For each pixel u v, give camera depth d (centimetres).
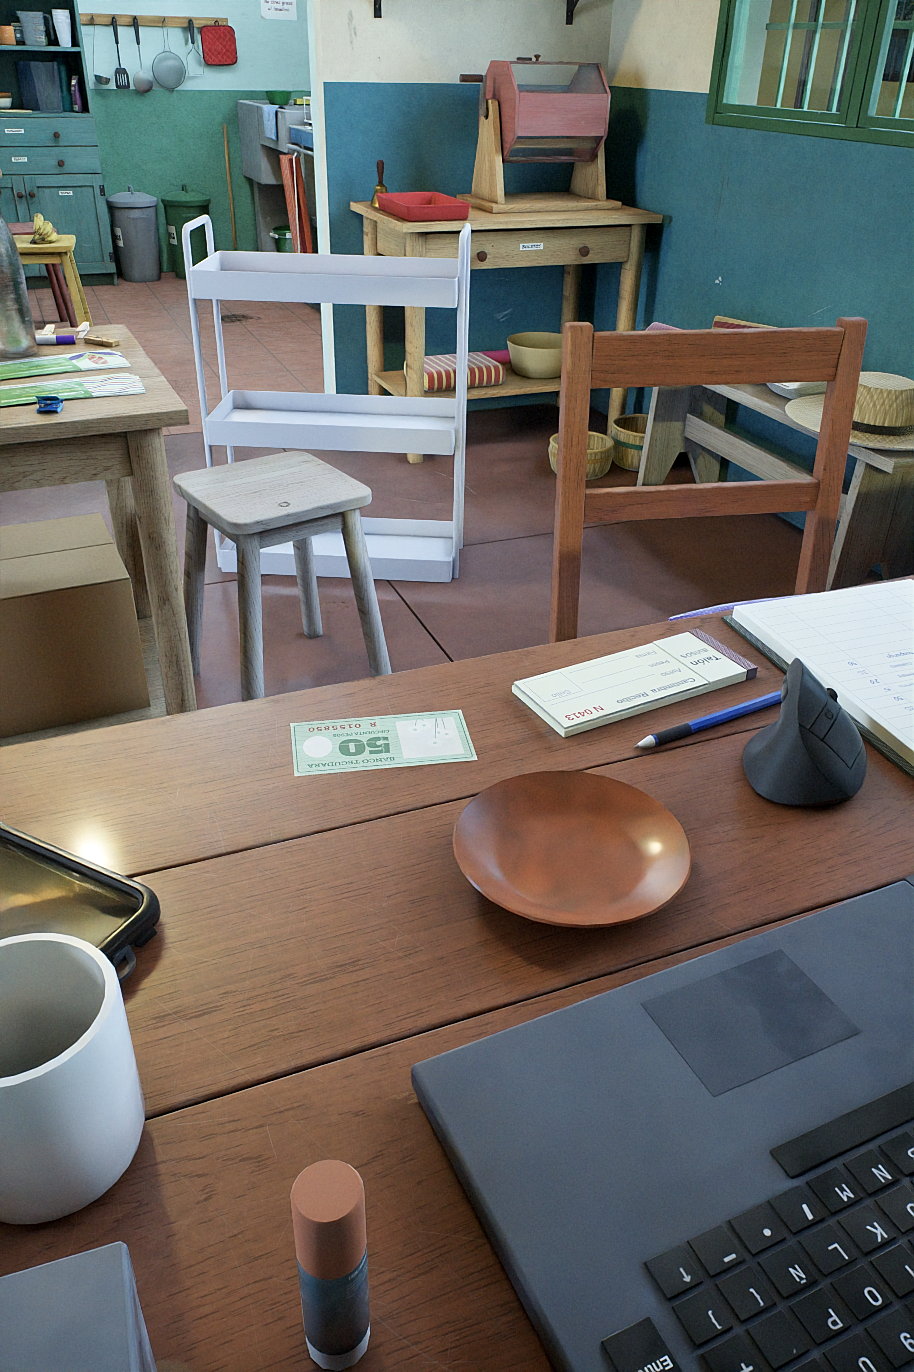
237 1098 48.9
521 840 64.5
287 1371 38.9
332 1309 36.6
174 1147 46.7
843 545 243.6
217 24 567.3
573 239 326.1
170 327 499.5
